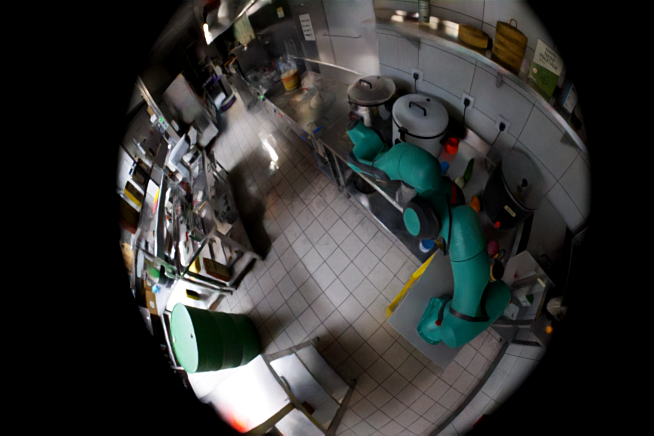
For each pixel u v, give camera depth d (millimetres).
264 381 519
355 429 780
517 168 617
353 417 869
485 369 835
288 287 1619
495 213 720
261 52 2494
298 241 1849
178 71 2491
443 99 1031
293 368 815
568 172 420
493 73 620
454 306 362
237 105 3998
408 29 620
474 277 328
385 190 993
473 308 314
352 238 1775
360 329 1344
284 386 526
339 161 1519
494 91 681
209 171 1603
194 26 1925
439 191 448
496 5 343
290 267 1721
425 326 580
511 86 568
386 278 1535
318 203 2030
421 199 432
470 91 822
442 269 729
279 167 2420
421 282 724
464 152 1022
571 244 398
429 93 1094
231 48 4698
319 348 1290
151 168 834
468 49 477
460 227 358
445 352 535
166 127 1770
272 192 2228
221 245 1718
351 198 1990
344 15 1091
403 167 503
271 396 473
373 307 1427
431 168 441
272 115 2338
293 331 1390
